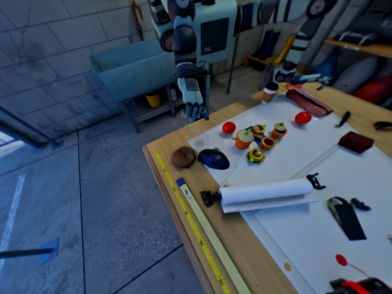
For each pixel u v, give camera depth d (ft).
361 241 1.247
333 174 1.636
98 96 5.897
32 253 3.196
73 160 5.376
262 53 7.997
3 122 4.911
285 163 1.775
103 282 3.136
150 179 4.597
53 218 4.098
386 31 4.078
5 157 5.793
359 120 2.101
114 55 4.975
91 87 5.535
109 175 4.827
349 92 5.348
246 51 8.330
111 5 4.281
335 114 2.217
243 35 7.444
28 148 6.002
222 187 1.656
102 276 3.201
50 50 4.288
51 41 4.172
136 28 4.936
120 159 5.208
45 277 3.280
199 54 2.142
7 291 3.185
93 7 4.127
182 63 1.071
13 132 5.095
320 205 1.450
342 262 1.175
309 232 1.319
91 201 4.313
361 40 4.146
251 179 1.685
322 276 1.135
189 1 0.980
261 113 2.380
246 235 1.349
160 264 3.242
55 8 3.797
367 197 1.457
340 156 1.767
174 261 3.253
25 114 5.068
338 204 1.352
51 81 4.801
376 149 1.783
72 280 3.204
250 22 2.073
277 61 7.057
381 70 4.948
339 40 4.478
